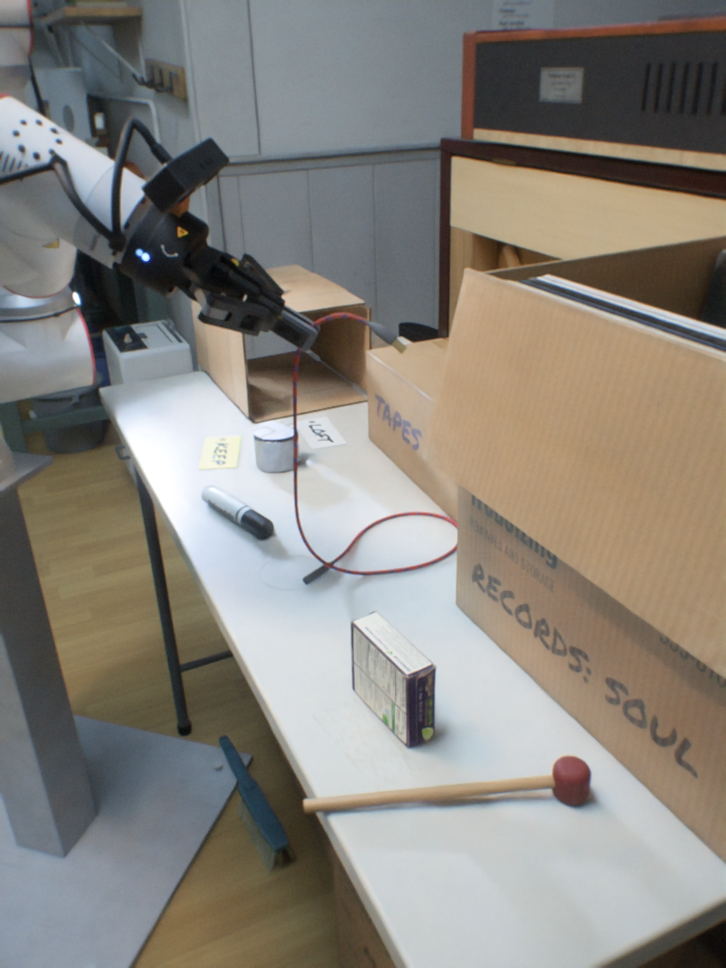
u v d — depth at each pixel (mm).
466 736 670
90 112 3292
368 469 1109
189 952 1294
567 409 574
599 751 652
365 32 2225
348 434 1214
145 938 1304
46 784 1364
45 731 1345
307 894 1378
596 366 549
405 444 1066
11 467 1171
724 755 535
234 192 2235
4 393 1115
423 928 524
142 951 1297
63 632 2034
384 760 650
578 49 1051
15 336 1096
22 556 1244
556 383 583
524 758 648
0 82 973
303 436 1208
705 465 475
